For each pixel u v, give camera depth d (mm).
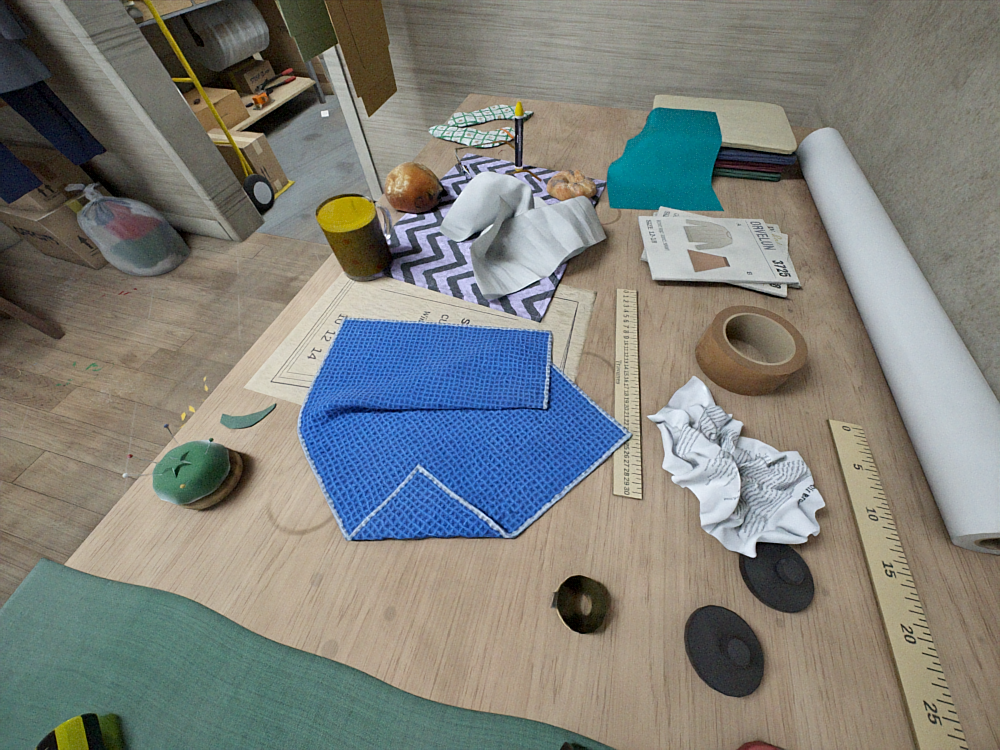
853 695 279
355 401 405
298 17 795
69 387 1503
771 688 282
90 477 1288
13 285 1860
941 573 326
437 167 745
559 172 672
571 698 279
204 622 307
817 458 387
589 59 1002
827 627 303
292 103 3182
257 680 285
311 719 272
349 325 495
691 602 314
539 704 277
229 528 350
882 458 387
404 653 295
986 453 323
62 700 279
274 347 477
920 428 370
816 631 302
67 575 327
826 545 339
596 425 407
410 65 1127
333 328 495
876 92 721
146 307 1766
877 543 336
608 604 313
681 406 417
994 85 491
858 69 795
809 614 309
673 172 700
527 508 357
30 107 1370
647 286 540
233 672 288
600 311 512
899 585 317
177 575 327
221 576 327
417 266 562
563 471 378
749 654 269
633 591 319
